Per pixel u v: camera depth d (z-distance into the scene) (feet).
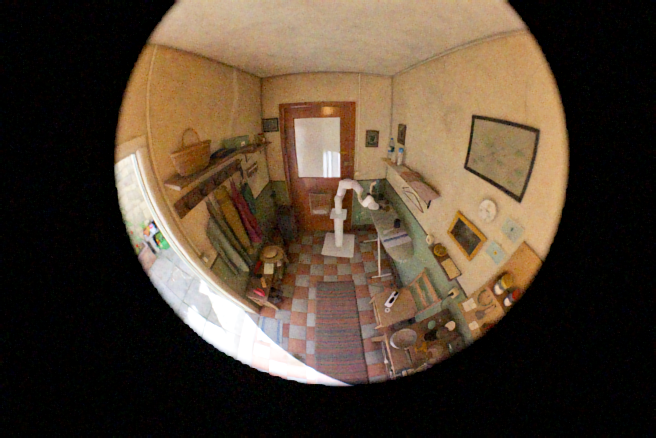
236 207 3.601
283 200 7.257
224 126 3.316
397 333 1.331
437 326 1.149
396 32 2.077
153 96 0.763
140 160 0.636
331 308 3.568
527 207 0.738
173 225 1.209
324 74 5.527
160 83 0.843
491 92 1.426
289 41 2.521
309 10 1.472
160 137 1.127
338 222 6.306
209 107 2.553
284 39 2.379
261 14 1.294
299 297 3.943
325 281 4.881
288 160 6.598
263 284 3.195
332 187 7.197
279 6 1.221
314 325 2.748
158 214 0.950
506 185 1.245
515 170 1.077
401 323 2.582
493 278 0.858
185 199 1.718
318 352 1.548
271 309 3.080
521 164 0.957
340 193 5.850
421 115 3.961
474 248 1.653
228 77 3.092
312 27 2.041
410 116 4.645
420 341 0.913
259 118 5.655
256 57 3.029
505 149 1.293
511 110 1.076
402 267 4.535
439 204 3.129
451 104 2.607
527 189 0.802
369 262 5.904
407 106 4.781
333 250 6.665
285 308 3.296
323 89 5.734
